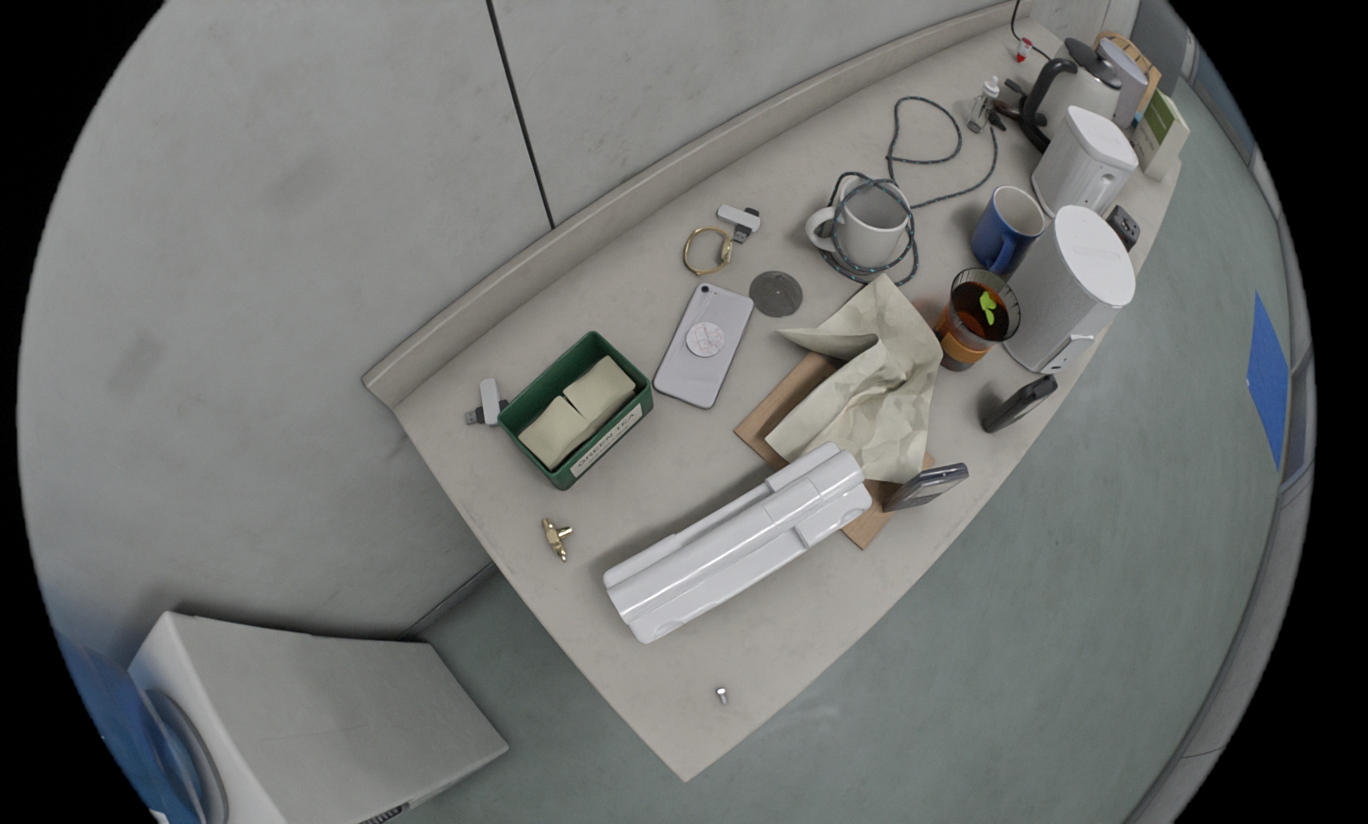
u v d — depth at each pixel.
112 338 0.297
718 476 0.637
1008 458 0.631
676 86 0.597
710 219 0.739
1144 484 1.468
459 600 1.439
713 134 0.699
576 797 1.282
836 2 0.620
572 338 0.692
